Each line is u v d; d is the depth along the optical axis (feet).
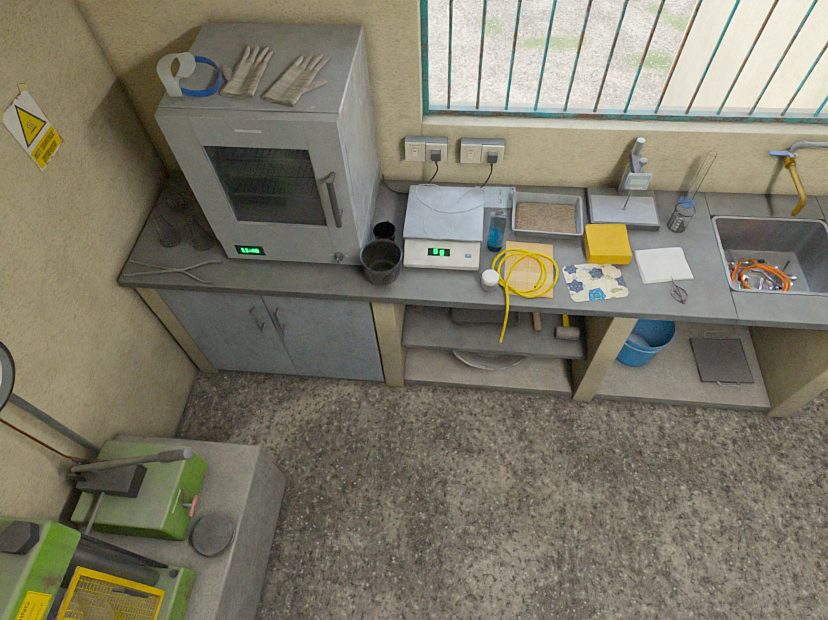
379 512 7.896
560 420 8.547
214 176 5.703
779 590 7.153
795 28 7.470
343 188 5.647
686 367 8.743
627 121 6.699
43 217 5.718
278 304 7.160
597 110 6.730
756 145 6.621
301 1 5.726
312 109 5.054
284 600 7.326
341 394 8.958
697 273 6.553
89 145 6.338
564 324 8.019
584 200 7.295
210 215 6.229
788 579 7.218
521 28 14.698
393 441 8.475
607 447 8.279
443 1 15.640
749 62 8.627
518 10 5.792
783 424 8.365
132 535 6.358
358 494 8.051
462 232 6.695
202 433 8.690
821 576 7.224
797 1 7.473
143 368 7.696
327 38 5.699
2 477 5.418
